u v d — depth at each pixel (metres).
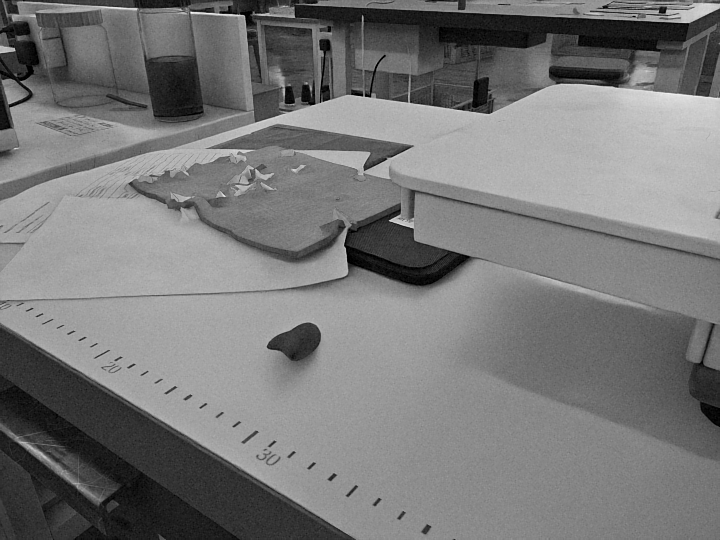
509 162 0.268
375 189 0.478
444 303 0.340
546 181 0.246
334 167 0.530
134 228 0.431
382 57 2.086
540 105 0.359
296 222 0.423
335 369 0.289
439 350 0.301
